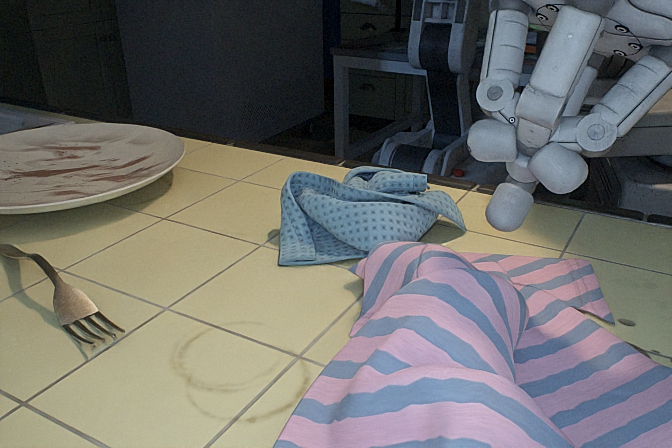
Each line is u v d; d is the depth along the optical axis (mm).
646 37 317
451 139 2387
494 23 353
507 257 478
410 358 289
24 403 339
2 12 3049
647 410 315
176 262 482
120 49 3471
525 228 529
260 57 3195
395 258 383
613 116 327
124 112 3576
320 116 3837
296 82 3530
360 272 437
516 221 385
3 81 3259
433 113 2354
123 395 344
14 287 451
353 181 509
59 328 403
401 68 2531
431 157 2090
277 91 3387
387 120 3906
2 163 659
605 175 826
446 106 2298
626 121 326
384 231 466
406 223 480
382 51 2553
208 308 422
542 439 258
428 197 501
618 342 372
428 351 286
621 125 327
